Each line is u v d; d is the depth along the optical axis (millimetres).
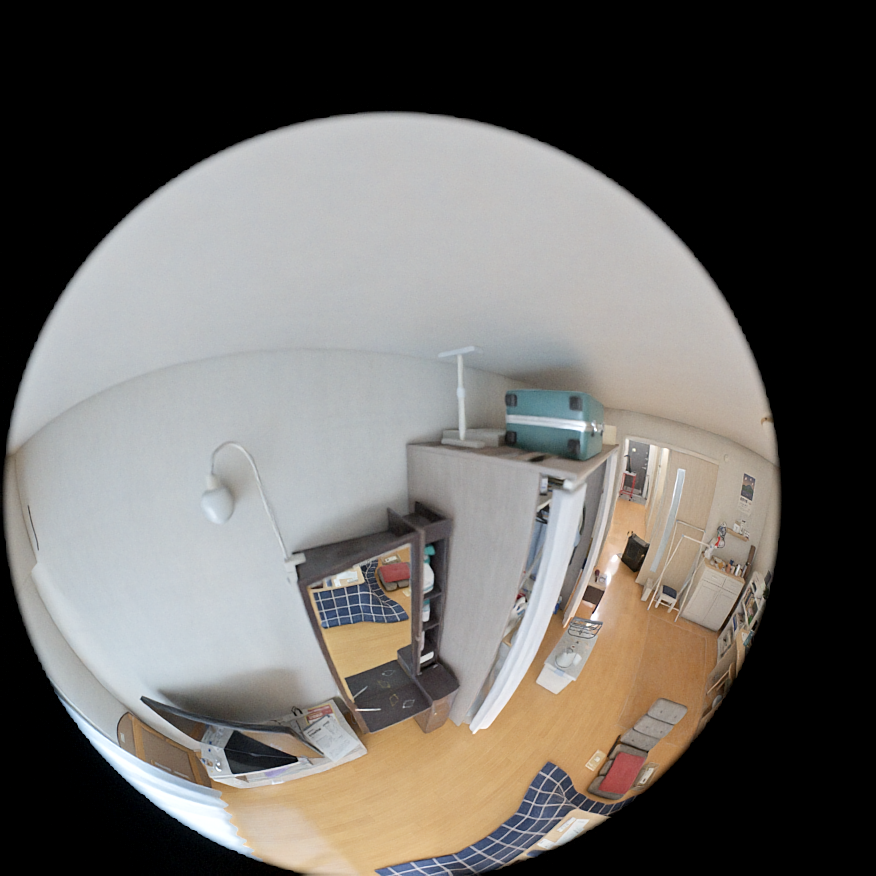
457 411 1251
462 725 1254
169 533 617
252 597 857
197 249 113
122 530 487
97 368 204
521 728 1090
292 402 784
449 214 145
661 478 2581
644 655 1150
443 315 525
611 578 2480
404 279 341
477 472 801
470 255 241
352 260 264
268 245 175
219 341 471
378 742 1168
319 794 658
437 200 119
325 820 422
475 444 929
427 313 516
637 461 5243
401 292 398
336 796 664
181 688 655
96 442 360
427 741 1156
